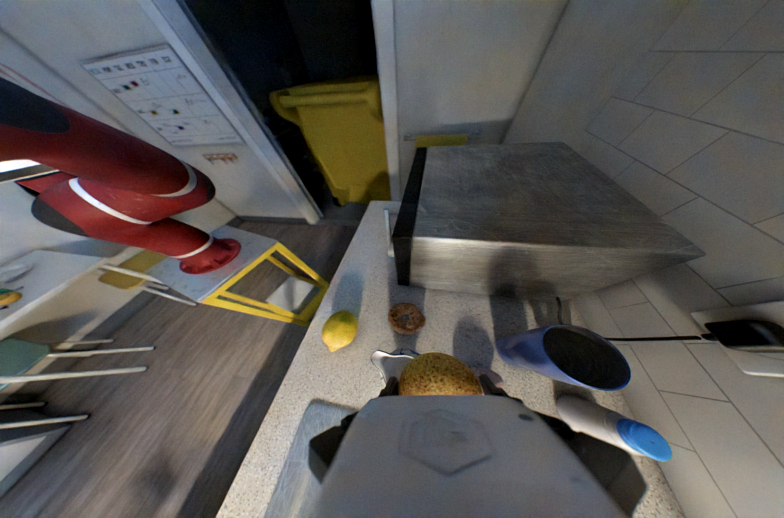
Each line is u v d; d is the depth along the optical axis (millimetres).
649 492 243
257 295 1502
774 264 193
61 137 154
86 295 1262
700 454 223
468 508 52
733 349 193
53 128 148
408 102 927
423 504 54
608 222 252
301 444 303
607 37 439
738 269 214
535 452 69
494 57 745
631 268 250
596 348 246
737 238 217
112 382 1150
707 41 264
